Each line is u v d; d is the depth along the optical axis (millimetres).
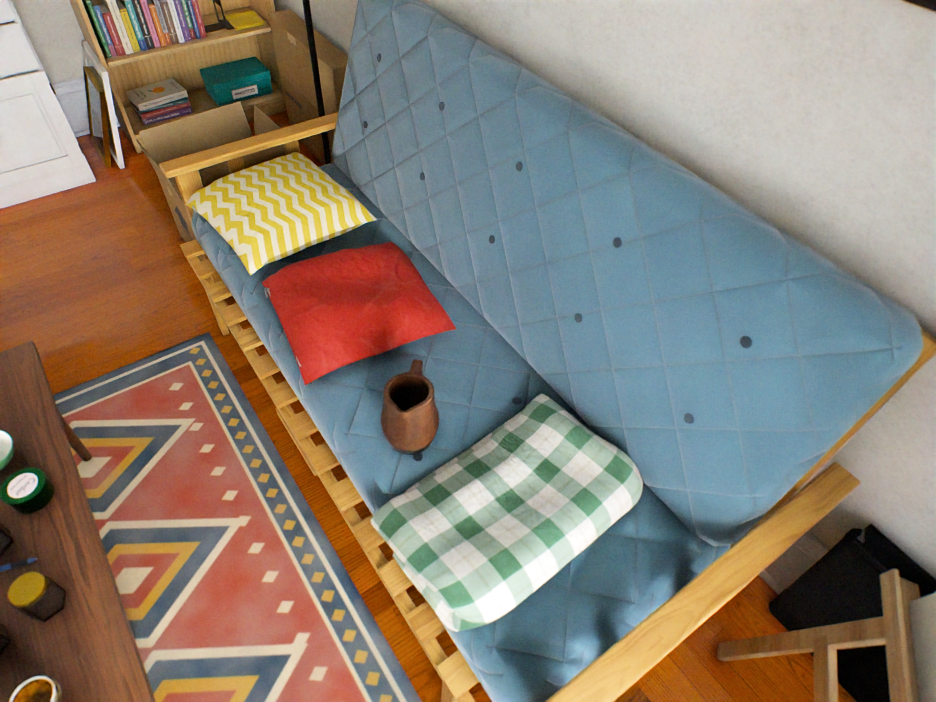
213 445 1923
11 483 1272
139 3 2612
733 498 1208
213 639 1556
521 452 1353
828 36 1042
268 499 1811
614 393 1386
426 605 1342
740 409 1162
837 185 1132
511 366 1597
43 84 2437
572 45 1525
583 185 1344
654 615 1087
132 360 2137
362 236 1917
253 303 1730
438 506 1276
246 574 1666
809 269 1047
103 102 2690
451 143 1651
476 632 1174
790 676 1553
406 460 1404
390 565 1397
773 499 1189
